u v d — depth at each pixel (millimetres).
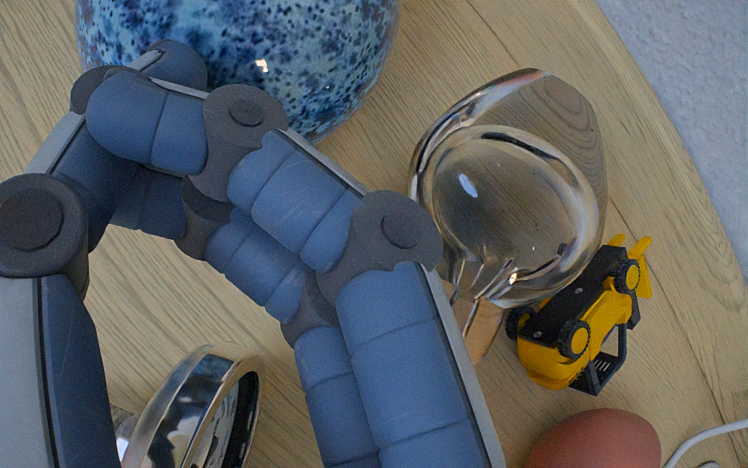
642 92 193
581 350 190
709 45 173
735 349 246
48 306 63
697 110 202
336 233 86
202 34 119
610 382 247
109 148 83
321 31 130
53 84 151
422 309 80
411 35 211
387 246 85
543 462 189
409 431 72
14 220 66
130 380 157
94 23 122
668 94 209
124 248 160
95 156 81
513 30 216
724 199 223
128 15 117
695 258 229
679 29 180
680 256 237
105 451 60
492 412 214
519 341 209
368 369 79
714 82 184
